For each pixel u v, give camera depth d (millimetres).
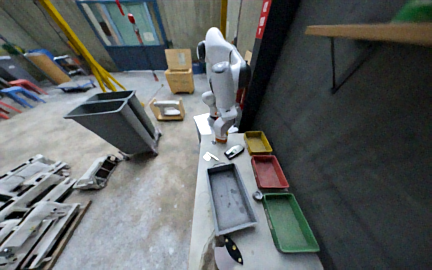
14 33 3617
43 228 986
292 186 562
